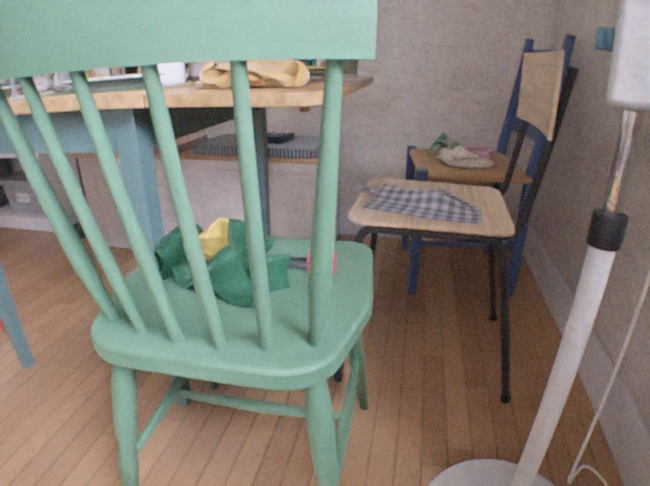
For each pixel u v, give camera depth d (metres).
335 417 0.764
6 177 2.107
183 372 0.514
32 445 0.874
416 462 0.868
